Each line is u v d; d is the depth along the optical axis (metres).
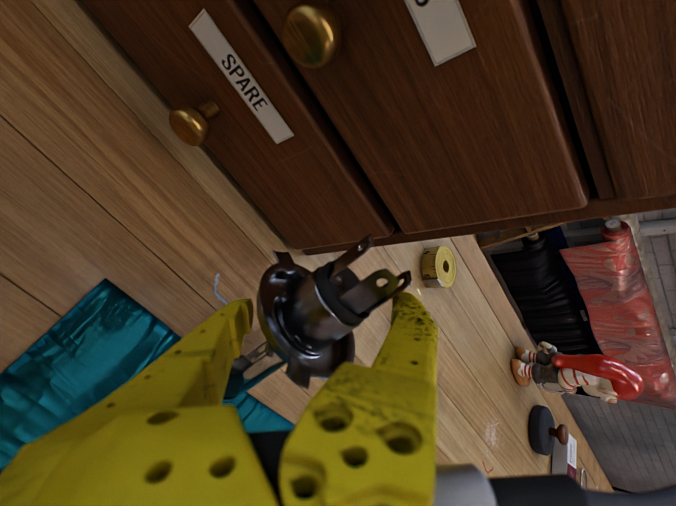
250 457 0.051
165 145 0.208
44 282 0.164
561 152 0.129
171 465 0.050
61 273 0.169
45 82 0.173
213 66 0.172
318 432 0.053
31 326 0.160
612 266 1.772
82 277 0.174
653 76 0.103
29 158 0.166
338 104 0.155
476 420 0.419
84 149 0.180
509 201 0.151
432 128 0.144
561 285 2.054
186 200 0.212
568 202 0.140
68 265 0.171
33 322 0.160
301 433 0.053
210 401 0.097
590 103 0.115
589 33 0.103
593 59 0.107
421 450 0.050
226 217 0.229
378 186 0.178
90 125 0.183
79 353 0.170
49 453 0.062
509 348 0.504
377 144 0.161
